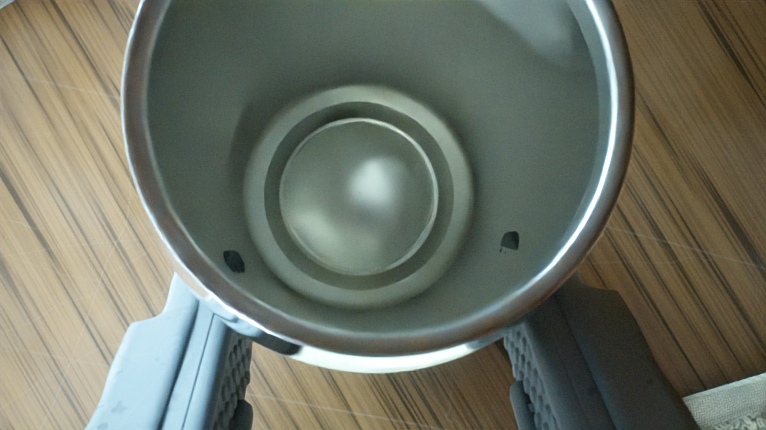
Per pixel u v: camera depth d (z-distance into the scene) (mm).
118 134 192
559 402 94
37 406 186
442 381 192
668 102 201
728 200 200
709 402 192
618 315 106
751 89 203
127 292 189
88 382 187
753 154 202
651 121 201
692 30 203
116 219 190
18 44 192
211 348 106
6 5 192
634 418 87
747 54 204
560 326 106
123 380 99
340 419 190
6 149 190
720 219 200
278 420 189
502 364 194
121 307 189
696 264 199
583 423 89
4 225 188
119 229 190
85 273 189
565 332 104
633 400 90
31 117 191
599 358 98
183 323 110
